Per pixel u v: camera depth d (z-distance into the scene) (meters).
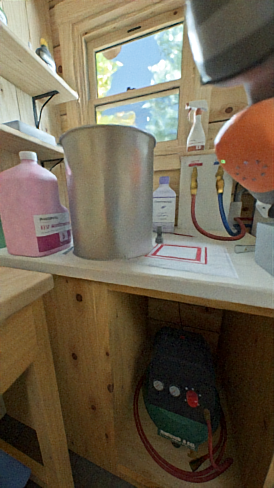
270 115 0.246
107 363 0.507
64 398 0.632
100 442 0.625
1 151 0.746
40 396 0.396
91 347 0.514
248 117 0.260
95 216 0.406
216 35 0.193
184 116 0.901
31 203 0.429
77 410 0.623
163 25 0.873
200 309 1.092
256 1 0.163
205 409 0.610
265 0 0.161
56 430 0.455
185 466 0.639
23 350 0.320
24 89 0.806
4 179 0.428
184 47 0.861
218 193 0.683
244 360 0.651
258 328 0.556
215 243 0.589
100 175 0.380
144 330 1.111
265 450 0.469
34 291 0.322
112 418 0.565
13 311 0.283
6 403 0.811
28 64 0.661
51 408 0.431
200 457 0.649
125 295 0.672
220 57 0.205
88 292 0.463
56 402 0.448
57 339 0.559
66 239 0.544
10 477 0.414
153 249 0.526
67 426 0.675
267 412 0.472
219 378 0.951
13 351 0.301
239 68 0.207
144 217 0.446
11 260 0.489
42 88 0.801
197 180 0.797
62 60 0.962
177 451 0.678
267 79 0.269
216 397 0.706
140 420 0.775
